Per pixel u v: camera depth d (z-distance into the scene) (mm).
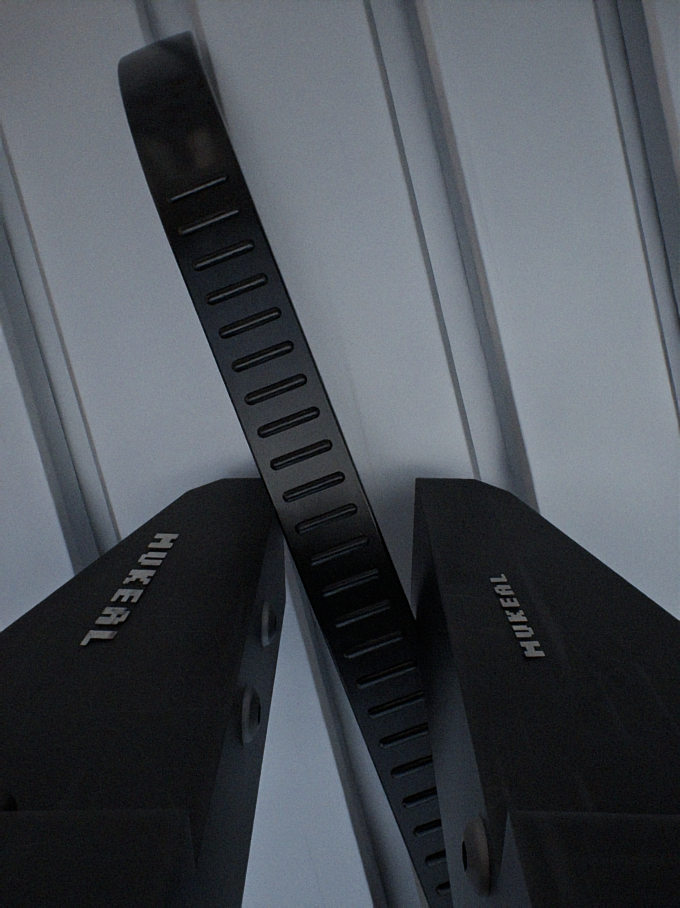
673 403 133
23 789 59
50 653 75
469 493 112
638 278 130
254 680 84
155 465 134
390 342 132
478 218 129
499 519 104
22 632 79
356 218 129
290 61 127
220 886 62
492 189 129
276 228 129
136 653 75
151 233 130
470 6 126
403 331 131
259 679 89
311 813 141
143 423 133
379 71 127
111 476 134
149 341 131
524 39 126
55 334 143
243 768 76
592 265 130
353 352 132
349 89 127
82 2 126
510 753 62
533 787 59
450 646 77
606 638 78
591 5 126
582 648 76
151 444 133
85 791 59
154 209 129
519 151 128
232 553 94
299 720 139
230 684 70
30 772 61
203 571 90
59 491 136
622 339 131
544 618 81
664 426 133
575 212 129
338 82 127
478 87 127
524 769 61
